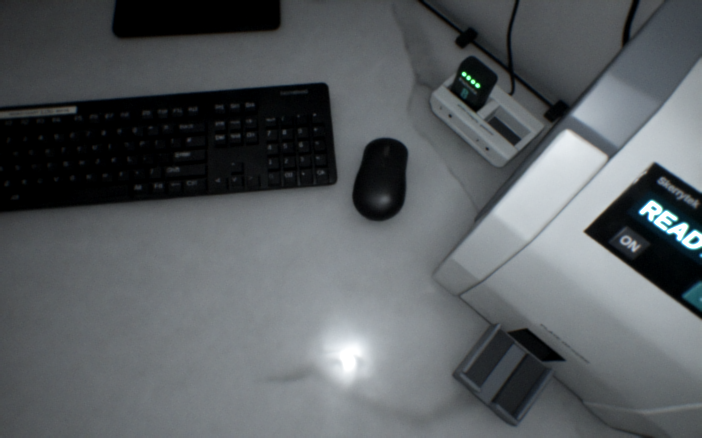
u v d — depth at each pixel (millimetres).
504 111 533
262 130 536
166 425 440
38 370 457
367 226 514
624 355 330
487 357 445
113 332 471
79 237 506
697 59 285
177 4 609
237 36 606
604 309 315
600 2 444
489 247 357
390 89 579
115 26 595
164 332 471
